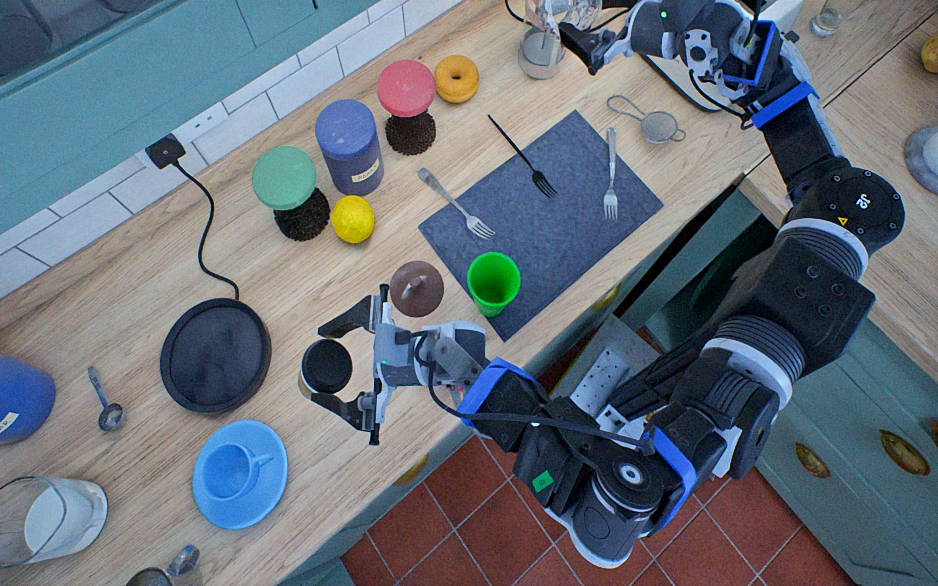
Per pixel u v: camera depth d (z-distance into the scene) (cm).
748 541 164.2
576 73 108.1
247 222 96.5
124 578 77.8
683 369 86.9
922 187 100.1
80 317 90.5
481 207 97.5
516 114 104.7
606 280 93.5
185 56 41.2
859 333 102.6
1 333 89.5
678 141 98.4
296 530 80.0
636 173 100.6
